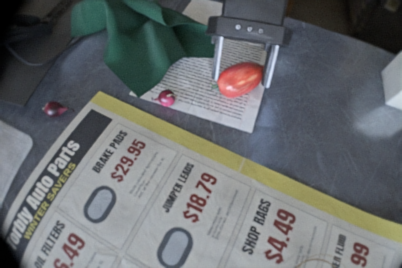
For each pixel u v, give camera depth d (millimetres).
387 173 291
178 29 398
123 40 363
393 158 302
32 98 324
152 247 235
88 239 234
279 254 237
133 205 254
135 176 271
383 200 273
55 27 398
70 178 264
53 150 280
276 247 241
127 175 271
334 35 417
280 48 390
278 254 237
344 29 1967
